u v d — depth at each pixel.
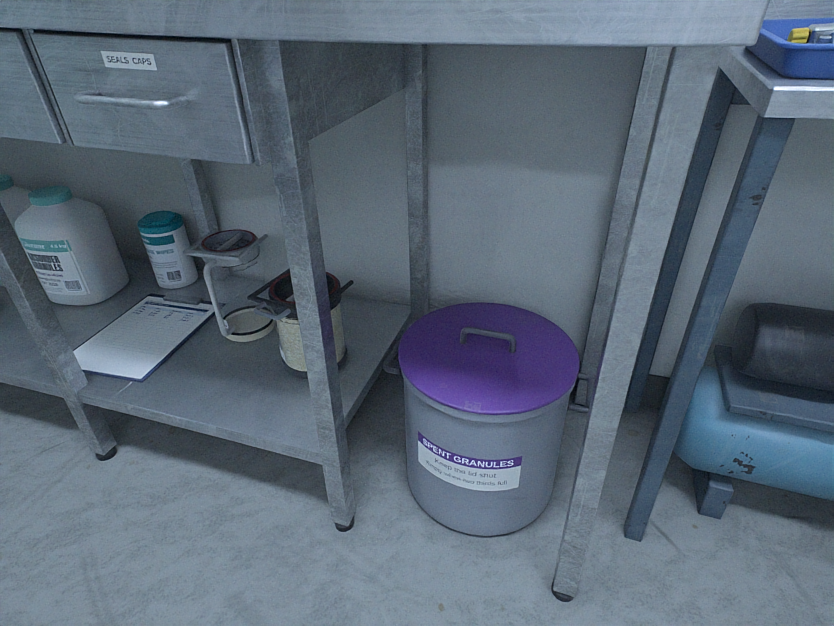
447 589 0.925
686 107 0.467
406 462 1.161
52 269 1.301
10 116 0.691
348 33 0.476
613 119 0.988
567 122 1.016
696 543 0.994
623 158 0.956
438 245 1.250
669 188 0.506
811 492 0.937
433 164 1.148
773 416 0.883
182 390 1.077
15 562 0.991
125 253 1.621
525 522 1.007
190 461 1.177
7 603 0.929
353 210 1.275
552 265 1.182
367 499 1.082
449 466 0.921
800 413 0.877
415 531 1.019
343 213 1.289
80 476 1.151
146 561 0.983
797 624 0.877
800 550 0.983
